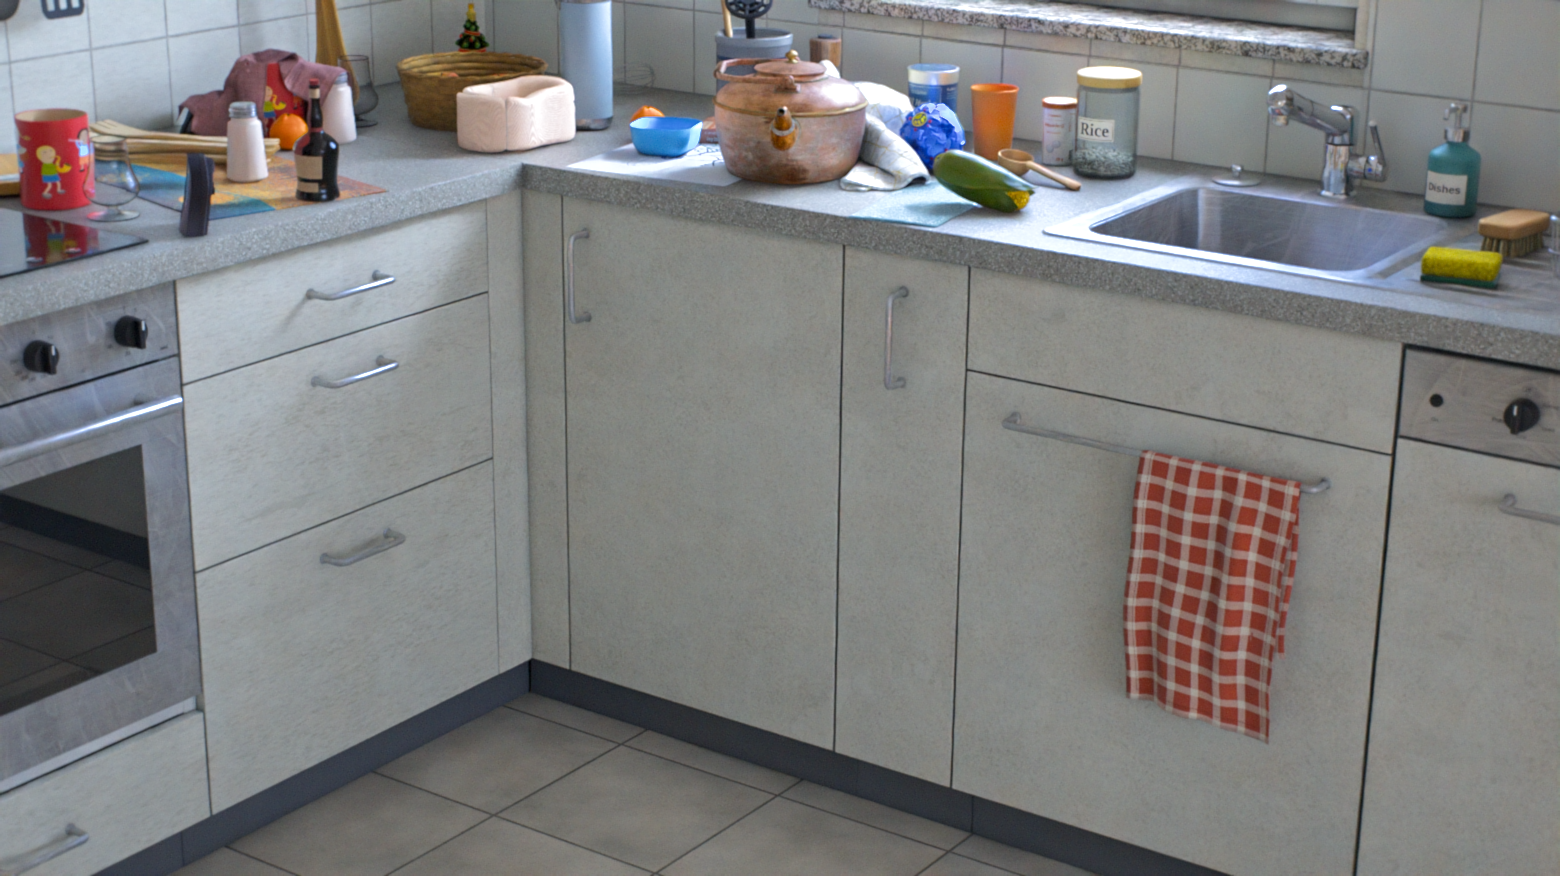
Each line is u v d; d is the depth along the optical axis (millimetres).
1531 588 2906
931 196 3427
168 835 3322
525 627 3880
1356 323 2929
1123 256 3121
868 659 3515
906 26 3912
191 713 3328
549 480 3790
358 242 3408
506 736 3870
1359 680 3068
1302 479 3044
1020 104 3822
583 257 3635
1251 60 3586
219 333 3226
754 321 3480
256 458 3324
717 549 3627
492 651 3824
